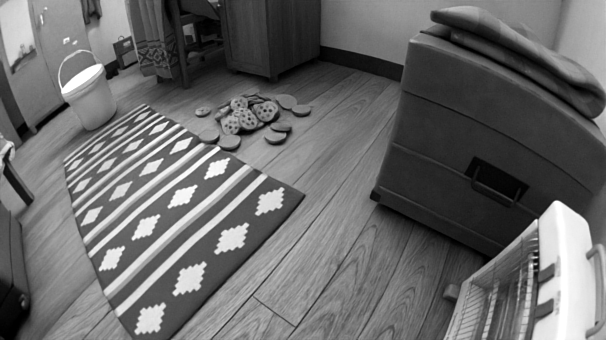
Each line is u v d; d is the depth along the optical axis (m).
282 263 0.531
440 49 0.304
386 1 1.024
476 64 0.276
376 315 0.429
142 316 0.395
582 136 0.178
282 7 1.003
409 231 0.581
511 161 0.316
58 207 0.611
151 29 1.027
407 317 0.417
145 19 0.974
